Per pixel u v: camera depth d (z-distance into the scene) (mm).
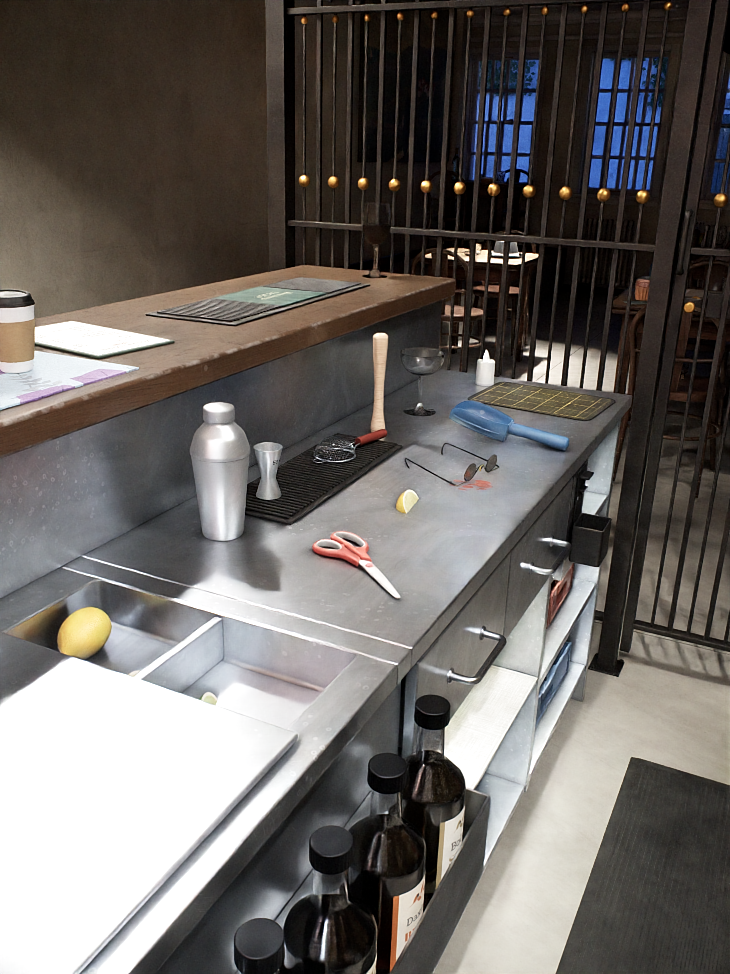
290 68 2521
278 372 1653
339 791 979
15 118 4414
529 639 1853
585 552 1784
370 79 7483
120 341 1450
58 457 1188
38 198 4634
